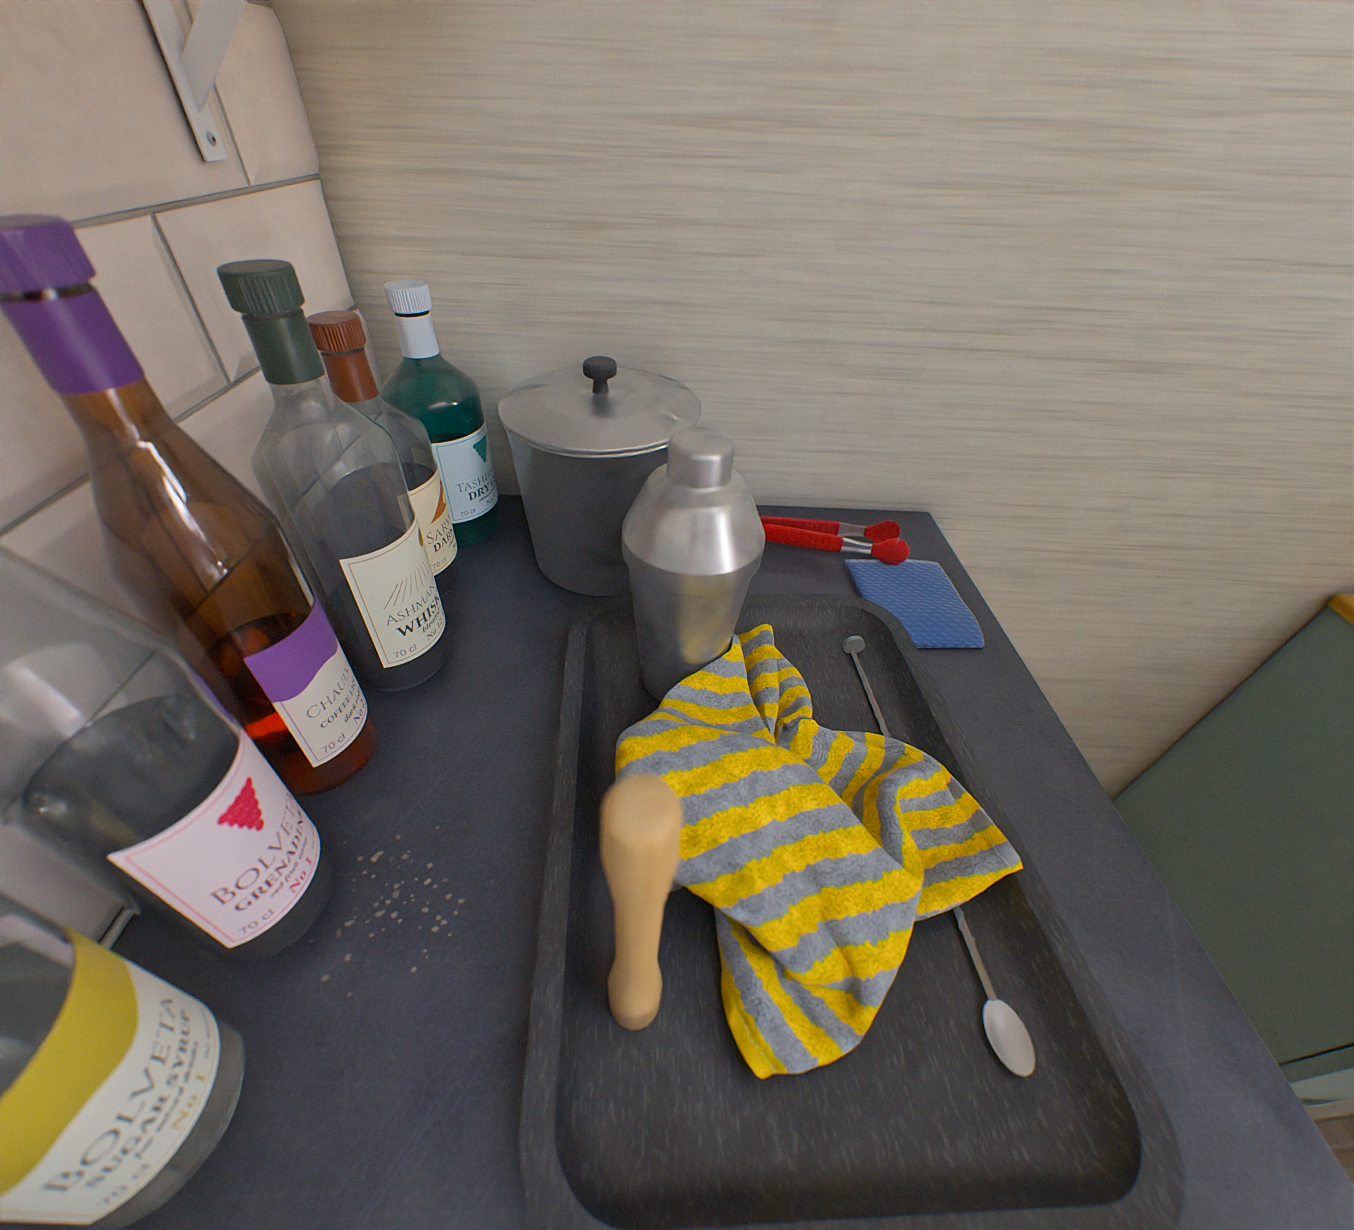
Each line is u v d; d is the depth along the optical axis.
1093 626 0.768
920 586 0.544
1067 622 0.765
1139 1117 0.246
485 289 0.520
